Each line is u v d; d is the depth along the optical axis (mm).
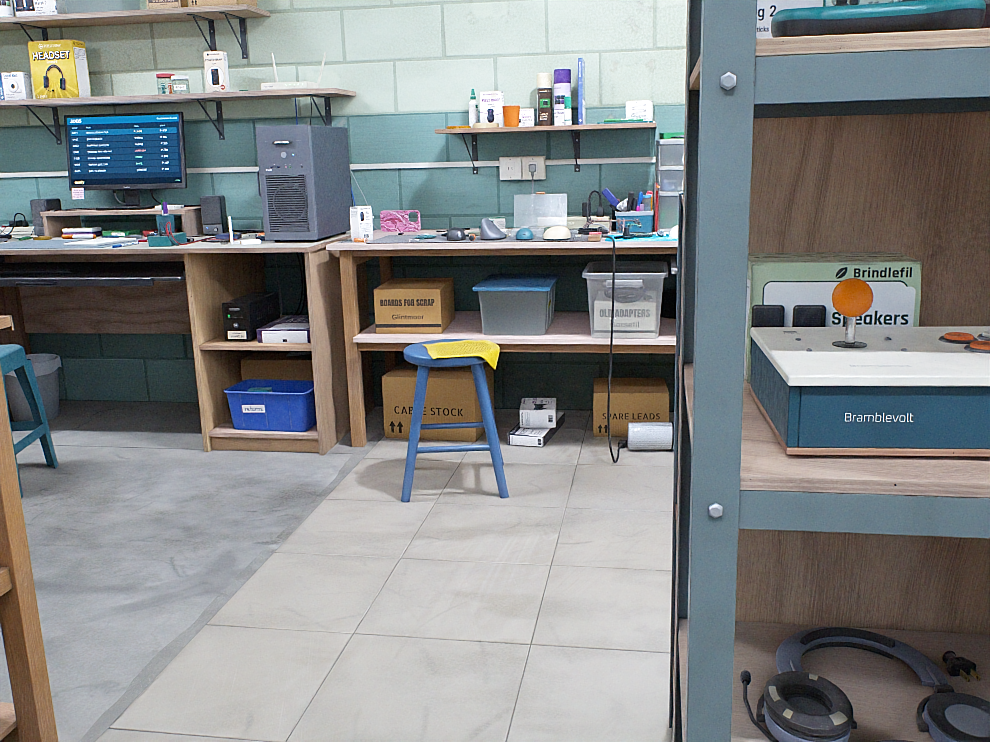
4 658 2046
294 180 3575
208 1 3517
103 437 3661
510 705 1826
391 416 3531
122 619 2206
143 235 3814
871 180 1033
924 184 1026
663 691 1859
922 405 737
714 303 696
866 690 1017
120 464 3331
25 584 1647
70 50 3679
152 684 1930
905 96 644
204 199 3713
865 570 1138
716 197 678
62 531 2740
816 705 949
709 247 687
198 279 3348
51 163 3984
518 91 3604
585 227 3091
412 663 1984
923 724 927
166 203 3609
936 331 891
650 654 1996
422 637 2090
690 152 1051
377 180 3775
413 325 3350
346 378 3606
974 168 1014
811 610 1161
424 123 3692
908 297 955
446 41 3604
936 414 737
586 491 2951
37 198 4033
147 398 4173
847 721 898
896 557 1128
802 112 1021
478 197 3726
